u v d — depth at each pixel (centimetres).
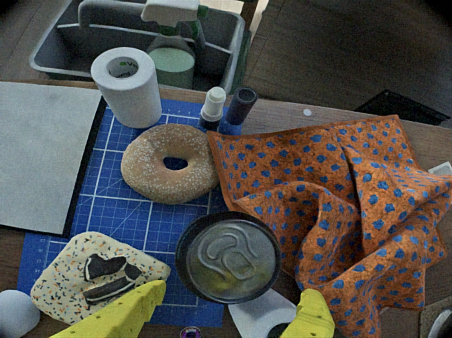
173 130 21.4
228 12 50.0
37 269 19.3
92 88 24.2
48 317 18.7
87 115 23.0
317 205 21.2
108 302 16.1
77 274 16.1
